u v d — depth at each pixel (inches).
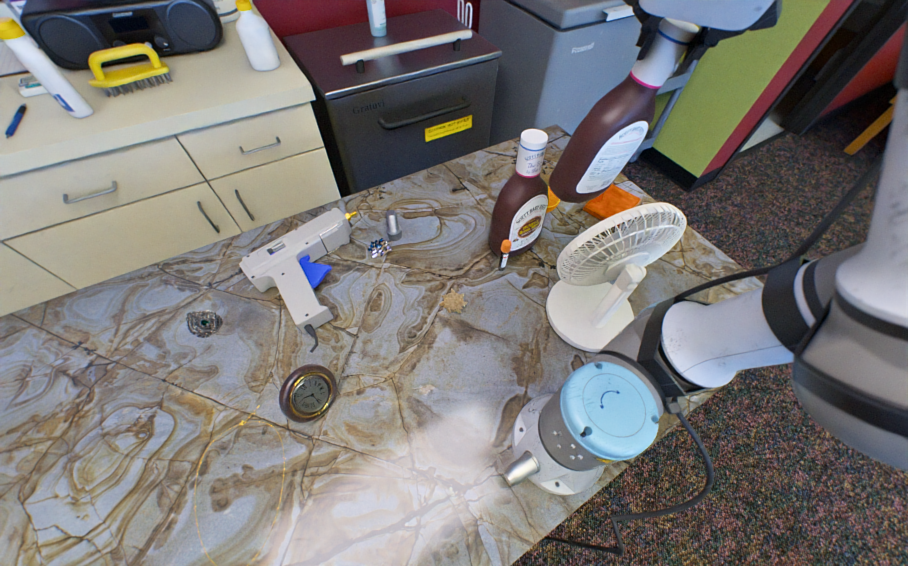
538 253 27.53
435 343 22.81
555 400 14.61
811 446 49.51
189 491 17.66
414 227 28.58
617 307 20.79
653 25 13.45
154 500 17.39
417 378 21.44
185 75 35.29
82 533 16.54
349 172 47.52
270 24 49.83
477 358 22.34
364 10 54.66
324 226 25.48
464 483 18.35
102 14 32.42
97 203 33.46
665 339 13.84
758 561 41.80
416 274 25.90
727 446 49.06
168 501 17.39
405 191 31.00
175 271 25.19
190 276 25.00
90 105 31.63
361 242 27.44
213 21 36.34
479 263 26.73
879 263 5.55
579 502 18.07
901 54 4.64
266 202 42.67
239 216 42.12
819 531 43.77
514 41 55.20
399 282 25.43
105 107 31.55
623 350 15.00
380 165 49.07
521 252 26.73
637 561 41.34
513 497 18.08
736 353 11.80
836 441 50.03
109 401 19.96
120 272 39.39
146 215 36.53
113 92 33.00
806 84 112.95
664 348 13.83
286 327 23.03
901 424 5.71
